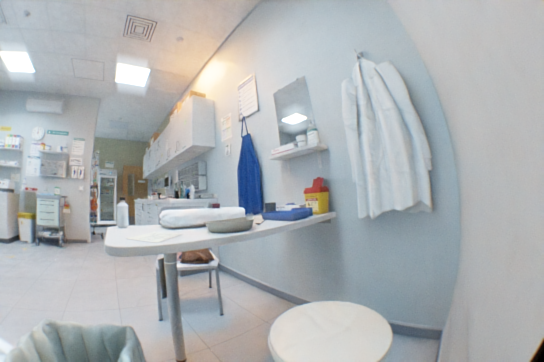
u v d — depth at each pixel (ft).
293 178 4.652
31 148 9.066
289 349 1.008
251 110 6.246
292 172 4.694
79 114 11.217
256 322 3.422
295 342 1.070
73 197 10.238
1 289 2.593
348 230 3.263
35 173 9.021
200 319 3.639
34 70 7.505
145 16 6.312
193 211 2.917
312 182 4.159
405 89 2.195
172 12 6.332
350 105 3.139
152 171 14.129
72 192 10.258
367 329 0.957
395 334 1.805
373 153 2.775
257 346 2.600
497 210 0.399
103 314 3.317
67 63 7.942
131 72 9.886
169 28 7.170
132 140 22.144
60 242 8.156
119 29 6.716
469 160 0.952
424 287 1.727
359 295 2.737
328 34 3.735
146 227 2.821
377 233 2.736
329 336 1.036
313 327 1.210
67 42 6.556
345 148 3.500
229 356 2.378
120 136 20.573
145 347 2.478
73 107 11.021
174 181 12.833
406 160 2.222
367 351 0.732
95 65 8.702
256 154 5.941
